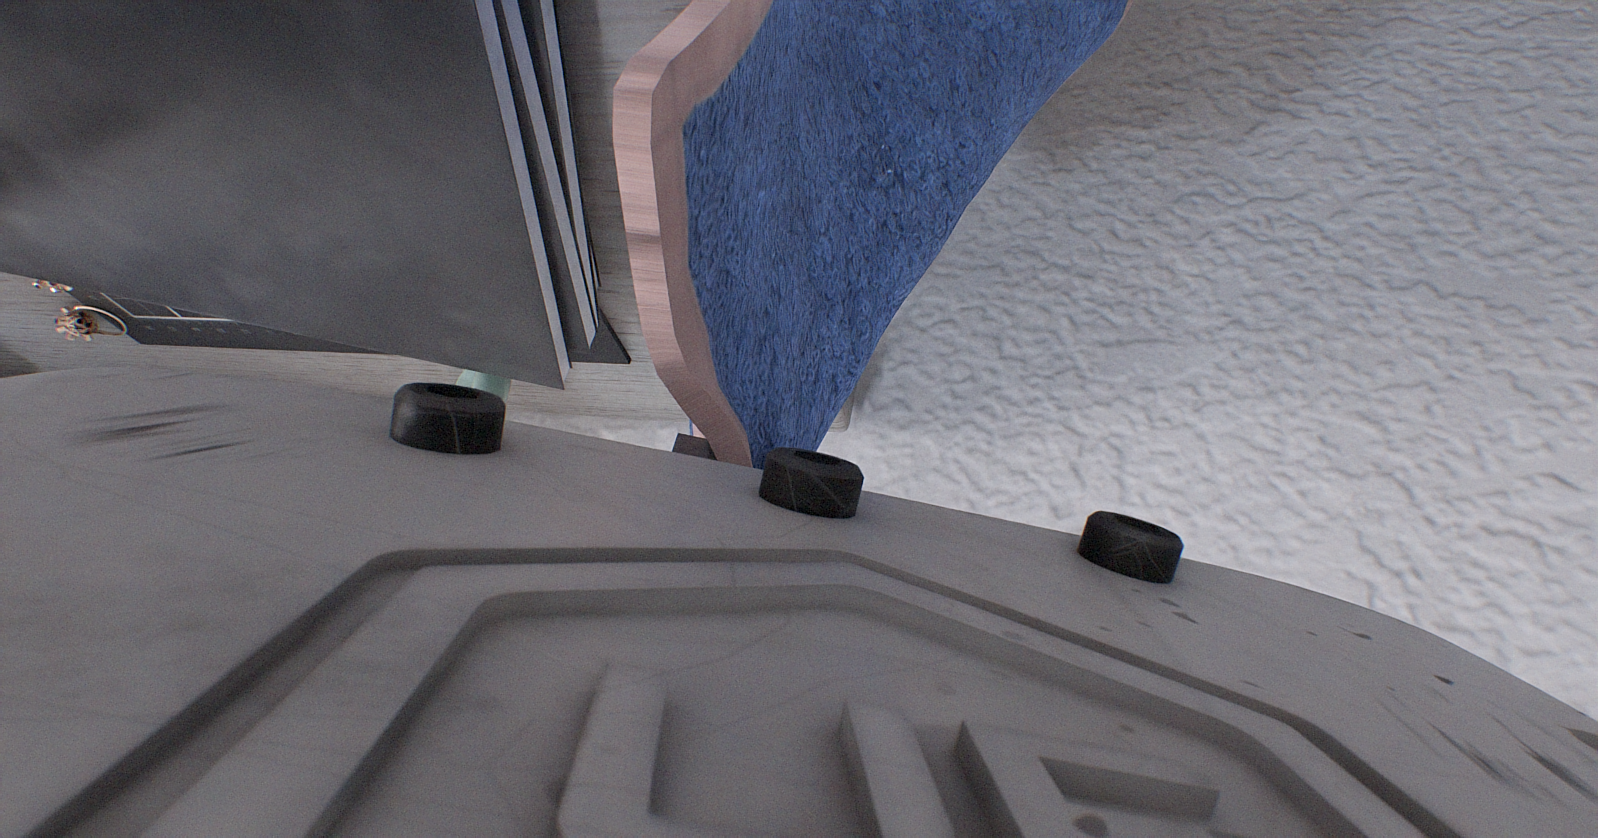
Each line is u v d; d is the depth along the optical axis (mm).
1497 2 449
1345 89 439
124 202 249
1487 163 403
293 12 180
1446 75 432
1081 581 51
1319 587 324
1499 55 432
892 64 193
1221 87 455
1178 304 395
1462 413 347
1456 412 348
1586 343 353
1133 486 357
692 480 54
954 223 210
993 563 50
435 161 211
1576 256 372
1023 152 457
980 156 215
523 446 54
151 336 401
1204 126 444
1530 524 323
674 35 95
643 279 101
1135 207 427
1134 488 356
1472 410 347
